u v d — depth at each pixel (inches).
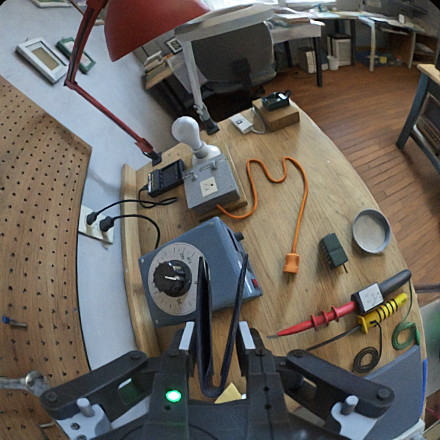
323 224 13.26
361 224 11.90
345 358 9.17
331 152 14.73
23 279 6.47
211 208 16.02
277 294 12.96
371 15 23.03
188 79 43.85
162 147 40.85
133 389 2.48
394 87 41.16
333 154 14.59
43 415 2.77
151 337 14.63
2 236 5.80
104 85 23.51
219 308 9.51
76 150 14.04
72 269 10.38
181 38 6.19
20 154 7.77
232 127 20.22
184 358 2.92
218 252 10.50
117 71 30.08
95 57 21.78
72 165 13.20
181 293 10.19
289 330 10.58
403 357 6.49
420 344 6.37
